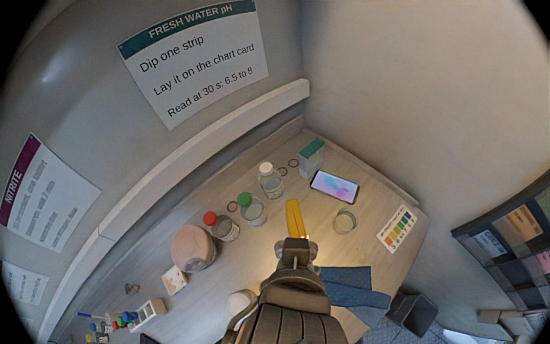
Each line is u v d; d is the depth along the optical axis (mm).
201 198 432
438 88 177
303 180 476
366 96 328
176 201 383
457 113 170
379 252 327
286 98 408
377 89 292
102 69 102
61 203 112
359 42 238
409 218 357
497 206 147
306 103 518
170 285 319
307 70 406
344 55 289
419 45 152
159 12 109
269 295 105
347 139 485
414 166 333
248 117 363
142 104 194
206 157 345
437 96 188
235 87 314
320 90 429
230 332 70
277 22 257
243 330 65
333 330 64
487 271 175
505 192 122
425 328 459
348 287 288
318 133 583
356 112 387
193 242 301
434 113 214
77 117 103
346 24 223
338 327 66
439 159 258
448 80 151
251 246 380
